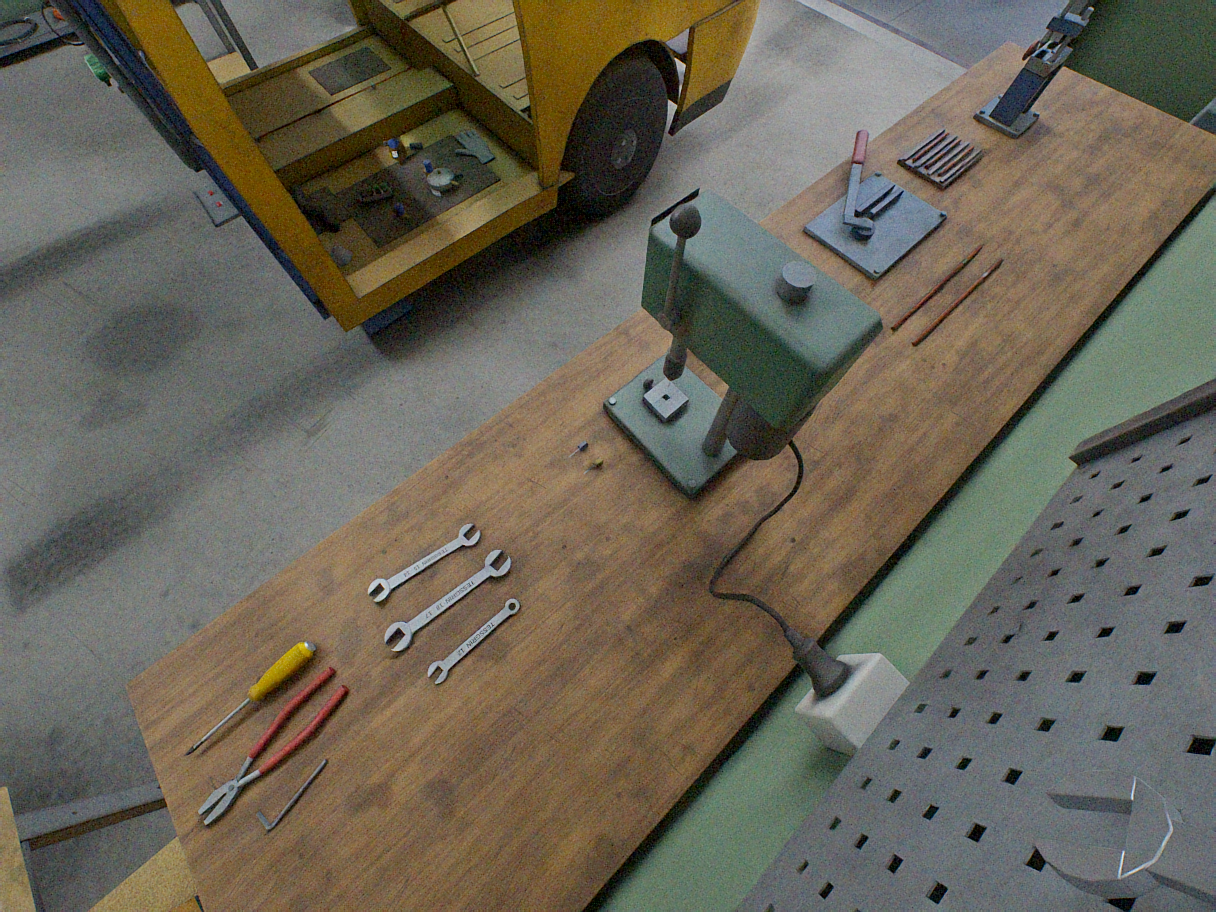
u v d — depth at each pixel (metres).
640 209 2.354
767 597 0.732
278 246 1.494
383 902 0.586
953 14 3.081
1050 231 1.050
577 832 0.613
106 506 1.734
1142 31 2.166
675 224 0.426
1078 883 0.156
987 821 0.247
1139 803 0.158
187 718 0.671
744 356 0.505
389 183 1.958
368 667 0.696
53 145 2.615
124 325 2.083
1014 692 0.305
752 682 0.683
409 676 0.691
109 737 1.427
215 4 2.150
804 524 0.779
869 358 0.914
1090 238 1.040
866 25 3.038
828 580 0.741
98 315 2.109
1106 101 1.244
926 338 0.933
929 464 0.821
